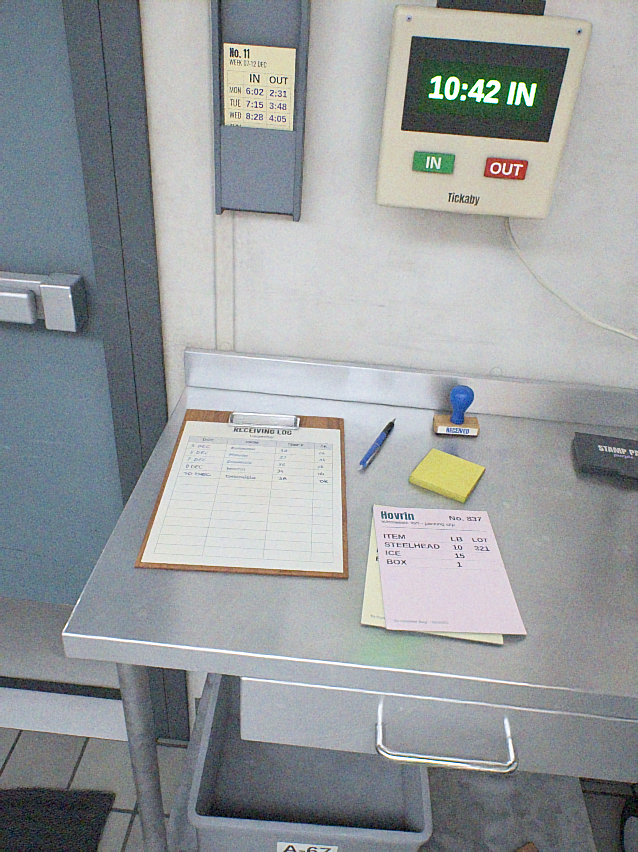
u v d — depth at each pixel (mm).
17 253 1061
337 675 653
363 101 841
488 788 1232
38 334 1135
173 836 1129
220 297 994
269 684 671
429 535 799
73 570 1428
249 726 711
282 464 894
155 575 723
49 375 1176
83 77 840
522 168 756
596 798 1526
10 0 877
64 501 1327
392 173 773
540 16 696
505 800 1215
